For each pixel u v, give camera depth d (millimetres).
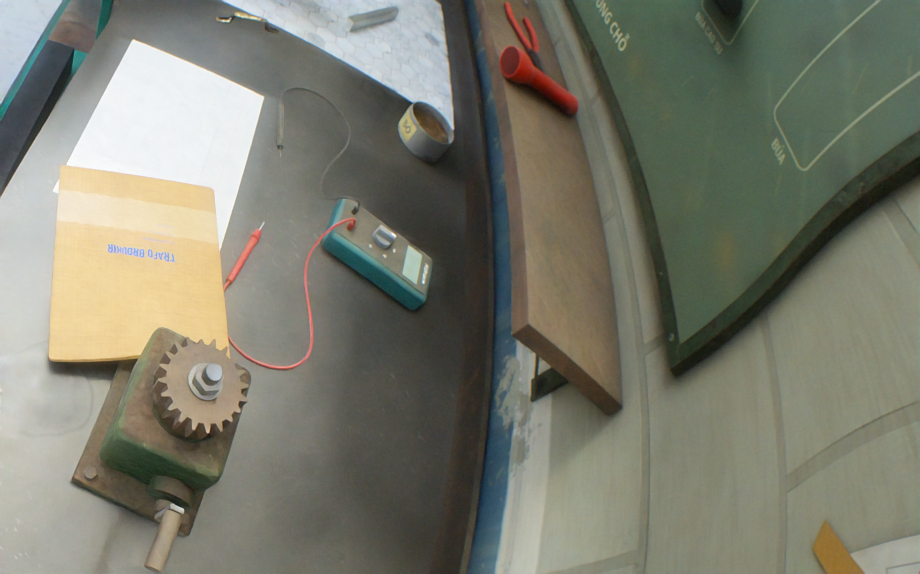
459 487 610
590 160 482
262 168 783
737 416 191
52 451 638
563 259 419
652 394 329
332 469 644
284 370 681
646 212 349
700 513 225
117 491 613
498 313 662
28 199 742
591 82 474
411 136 809
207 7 906
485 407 615
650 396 331
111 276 703
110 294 692
